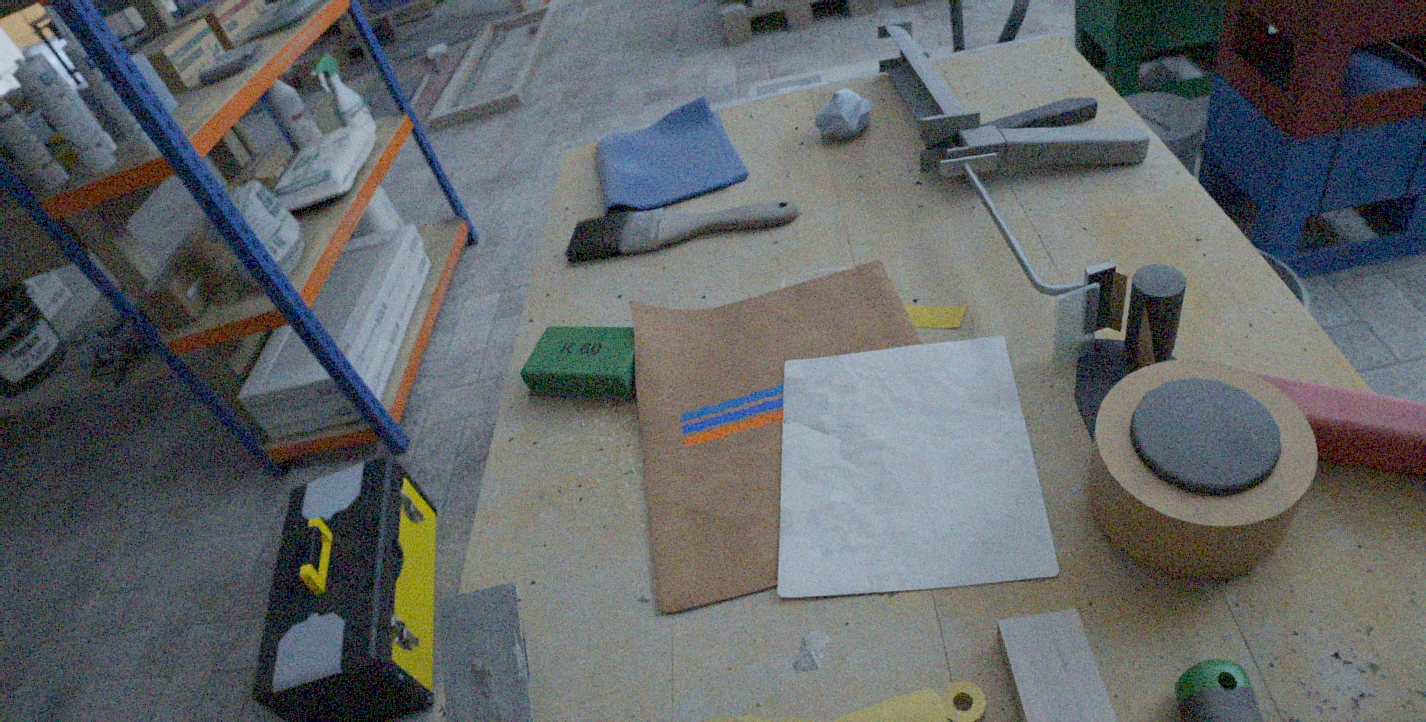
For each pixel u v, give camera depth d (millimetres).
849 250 664
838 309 611
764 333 612
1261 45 1438
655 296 683
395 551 1405
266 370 1802
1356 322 1428
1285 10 1246
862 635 421
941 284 607
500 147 2957
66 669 1589
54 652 1636
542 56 3592
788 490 498
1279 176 1382
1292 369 469
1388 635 345
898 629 418
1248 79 1416
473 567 518
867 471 495
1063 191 653
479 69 3609
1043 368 523
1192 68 2224
